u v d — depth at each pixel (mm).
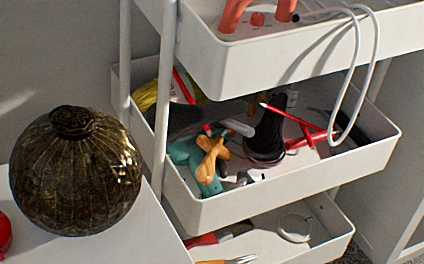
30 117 1090
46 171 398
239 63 688
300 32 703
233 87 712
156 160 896
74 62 1054
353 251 1406
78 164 399
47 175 398
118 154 416
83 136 403
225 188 985
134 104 986
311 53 740
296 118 1061
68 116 405
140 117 967
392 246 1304
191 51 727
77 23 1001
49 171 397
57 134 403
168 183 932
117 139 422
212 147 983
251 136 969
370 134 1086
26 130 423
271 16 796
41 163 399
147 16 828
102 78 1110
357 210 1384
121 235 468
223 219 914
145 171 1309
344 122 1097
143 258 455
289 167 1038
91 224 417
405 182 1214
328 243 1174
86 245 457
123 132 433
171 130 1005
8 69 997
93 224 418
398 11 768
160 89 800
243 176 966
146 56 1126
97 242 460
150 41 1106
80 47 1038
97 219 416
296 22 864
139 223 478
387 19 769
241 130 981
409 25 802
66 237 460
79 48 1038
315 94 1199
